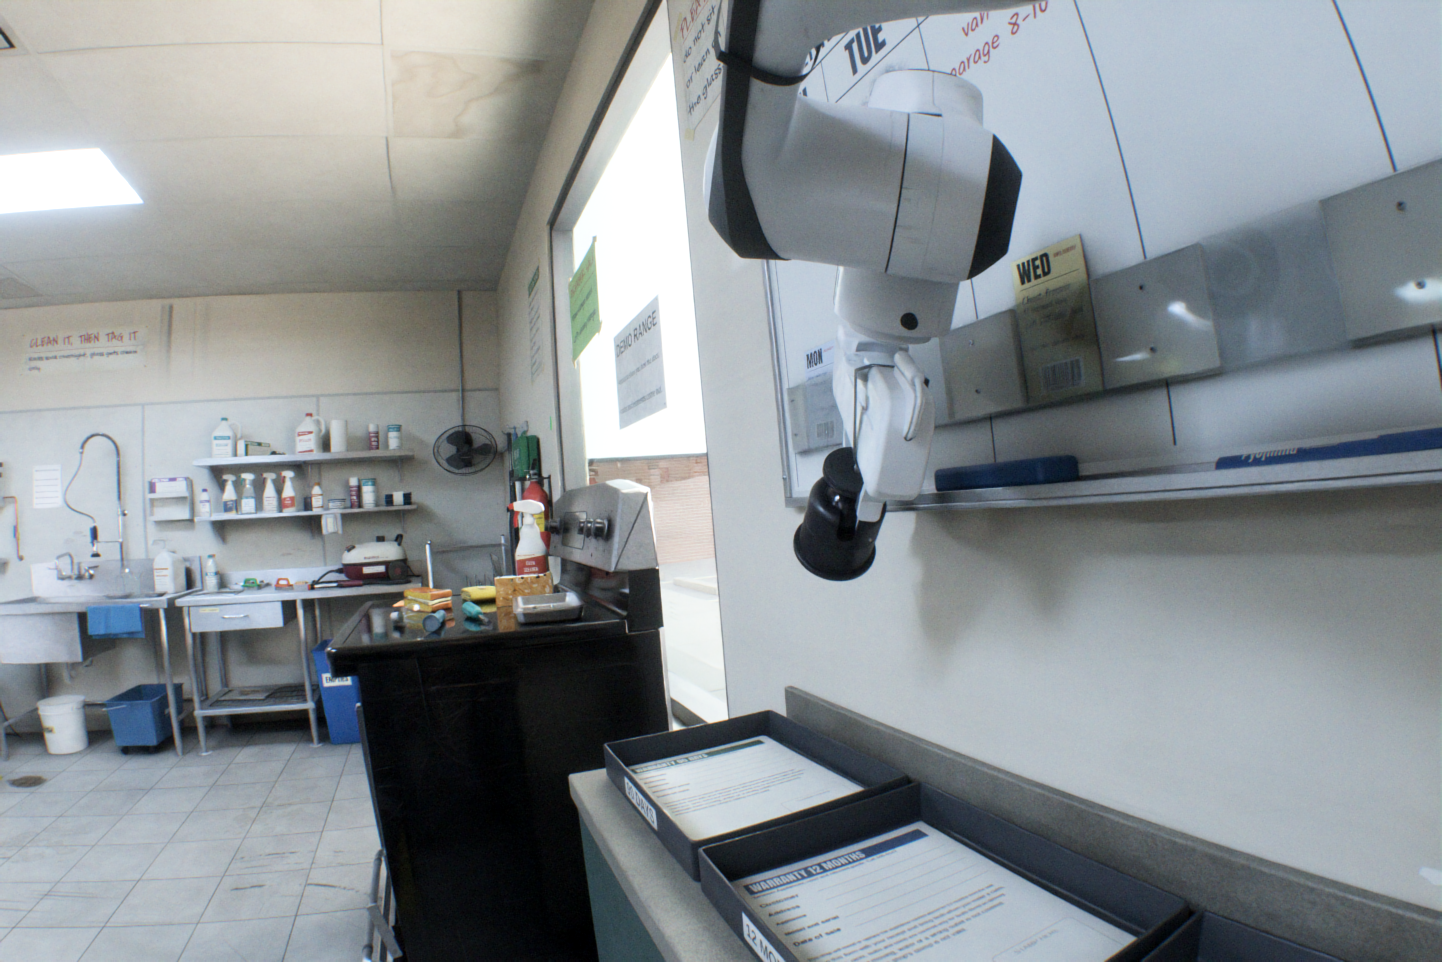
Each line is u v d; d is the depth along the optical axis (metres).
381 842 1.798
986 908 0.445
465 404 4.474
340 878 1.965
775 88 0.263
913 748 0.689
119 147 2.114
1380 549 0.291
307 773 2.934
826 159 0.332
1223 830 0.372
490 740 1.195
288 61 1.907
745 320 1.061
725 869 0.552
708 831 0.637
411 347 4.374
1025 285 0.530
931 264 0.351
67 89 1.698
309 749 3.288
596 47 1.870
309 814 2.467
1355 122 0.272
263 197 2.790
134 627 2.977
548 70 2.228
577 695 1.265
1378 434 0.284
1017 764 0.567
